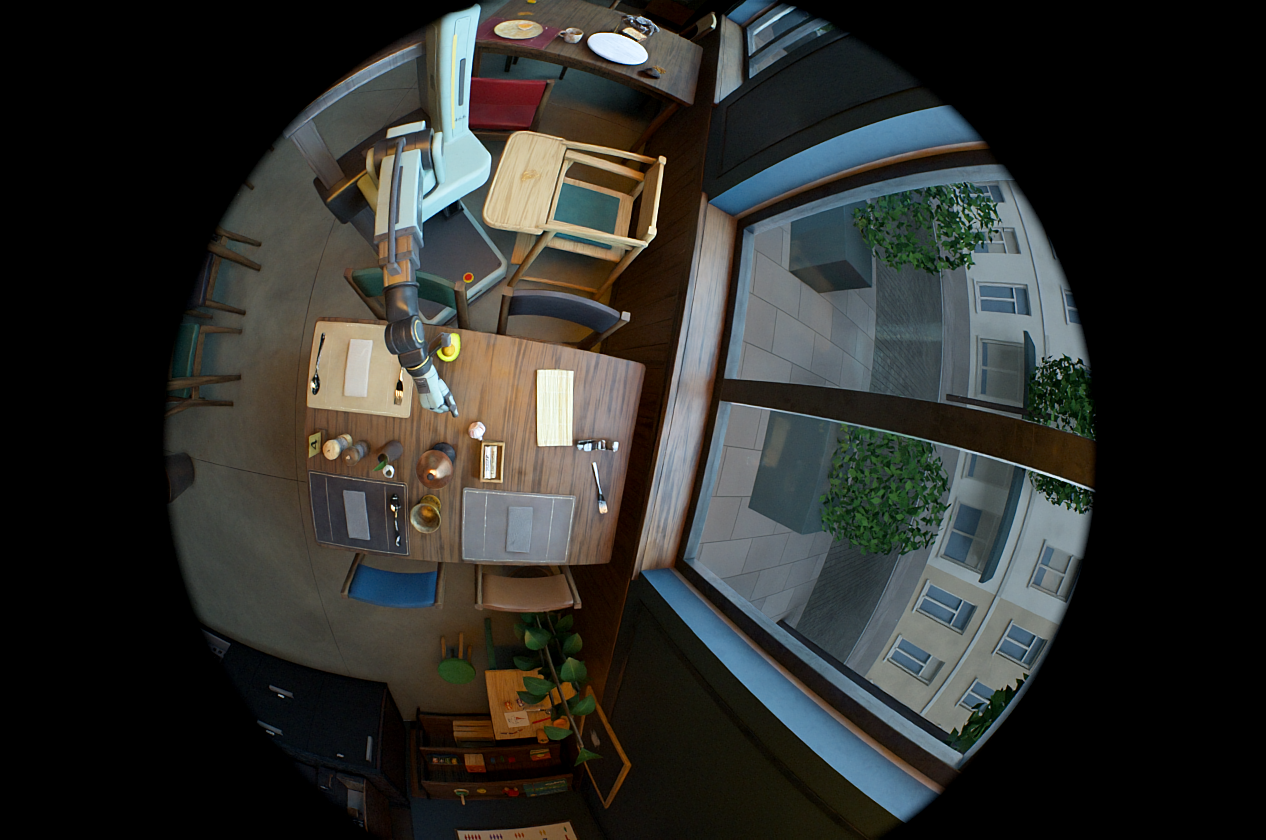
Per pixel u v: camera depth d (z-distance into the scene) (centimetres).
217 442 77.8
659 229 125.5
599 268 167.1
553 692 153.7
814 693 54.9
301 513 117.7
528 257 112.4
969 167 20.9
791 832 28.0
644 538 110.1
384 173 35.7
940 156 26.5
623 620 120.1
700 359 104.5
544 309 91.3
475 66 61.3
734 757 54.2
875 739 35.0
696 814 55.3
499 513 99.1
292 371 103.8
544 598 105.8
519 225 83.4
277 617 107.4
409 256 44.9
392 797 77.2
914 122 23.0
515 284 142.5
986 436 32.5
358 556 86.6
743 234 97.1
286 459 109.4
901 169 38.5
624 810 92.1
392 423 79.6
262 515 102.3
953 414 39.3
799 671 61.2
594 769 127.6
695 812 56.1
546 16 46.7
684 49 77.6
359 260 109.1
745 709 57.3
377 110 74.3
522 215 82.8
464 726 171.2
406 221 41.9
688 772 66.2
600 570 146.3
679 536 116.7
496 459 95.4
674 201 114.7
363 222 63.3
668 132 126.2
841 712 46.2
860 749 34.0
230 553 85.8
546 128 128.6
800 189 69.6
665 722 83.2
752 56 73.1
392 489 82.3
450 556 94.7
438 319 117.9
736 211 94.1
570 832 106.5
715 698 66.3
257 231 63.2
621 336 151.5
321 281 100.9
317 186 35.7
